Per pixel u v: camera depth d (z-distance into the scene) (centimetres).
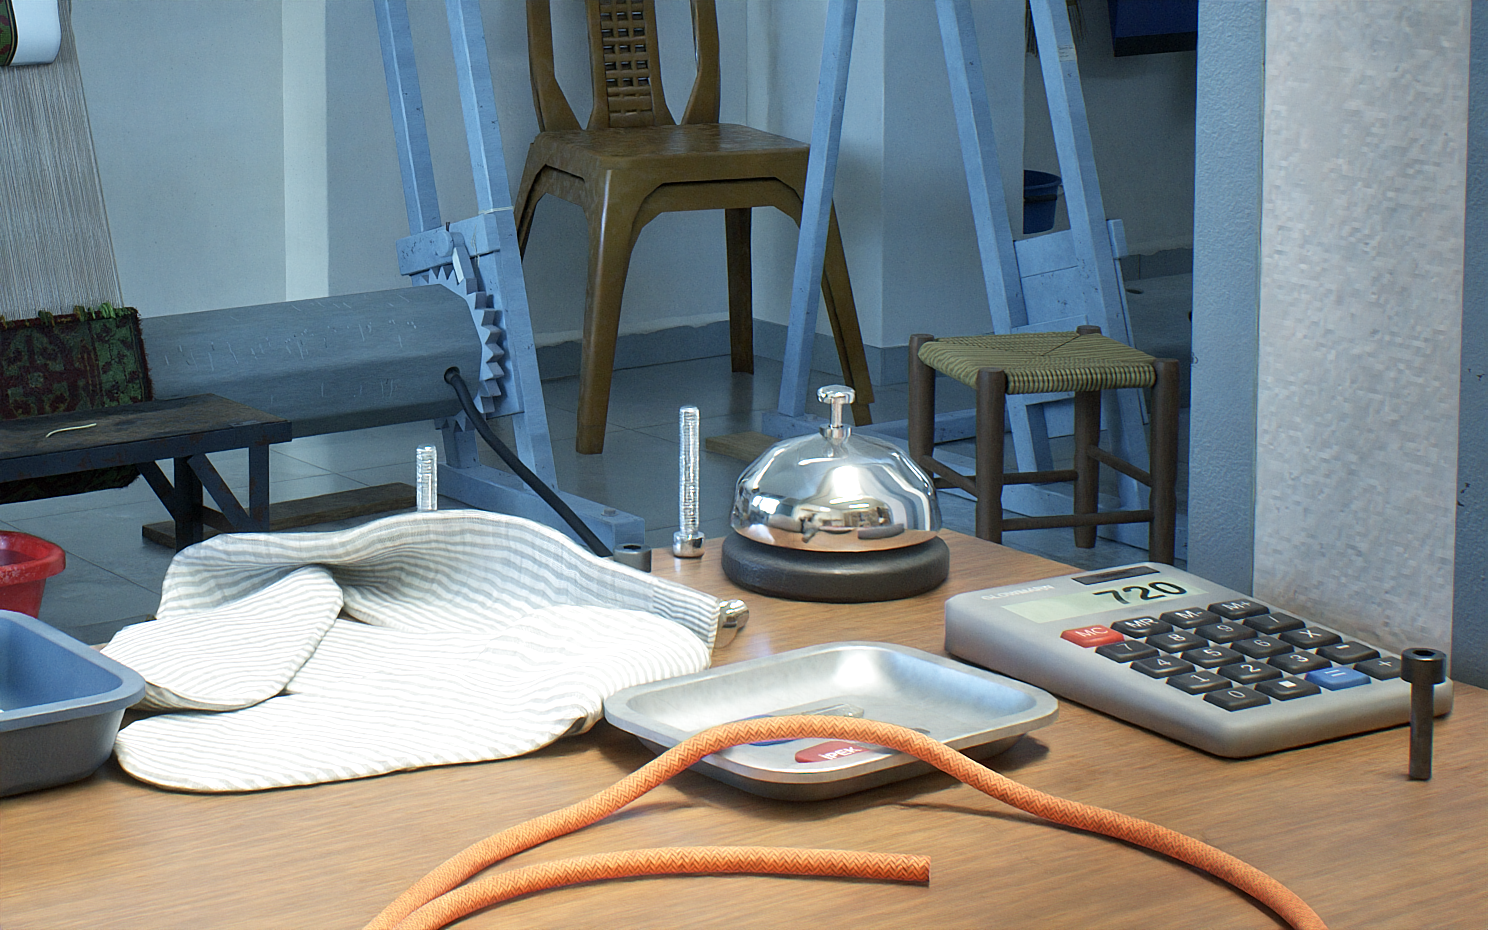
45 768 98.6
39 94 472.4
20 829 95.9
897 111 601.8
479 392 504.2
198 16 586.5
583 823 95.1
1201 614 110.2
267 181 597.3
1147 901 88.8
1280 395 115.5
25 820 96.7
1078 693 106.4
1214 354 117.9
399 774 100.6
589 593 112.8
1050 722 100.7
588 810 95.2
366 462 547.5
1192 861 91.0
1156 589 113.6
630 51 598.7
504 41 603.3
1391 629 111.9
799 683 106.7
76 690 103.3
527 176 589.0
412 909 87.6
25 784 98.5
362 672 109.8
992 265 508.3
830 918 87.9
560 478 534.2
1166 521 457.6
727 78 631.1
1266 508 116.5
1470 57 107.1
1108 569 116.0
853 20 537.0
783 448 122.4
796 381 553.3
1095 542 485.3
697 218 630.6
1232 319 117.1
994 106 614.0
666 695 103.9
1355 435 112.7
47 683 105.0
